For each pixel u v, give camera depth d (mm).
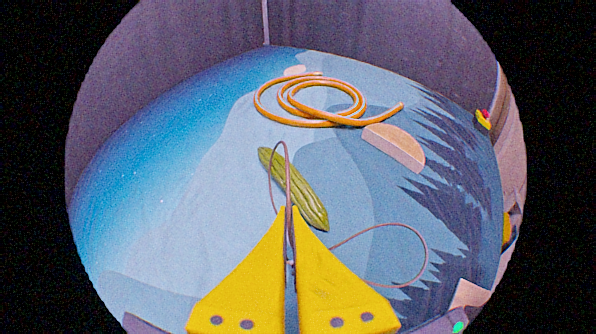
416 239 233
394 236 240
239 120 416
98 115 355
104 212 252
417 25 427
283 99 440
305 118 414
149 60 456
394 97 497
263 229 254
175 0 351
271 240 96
